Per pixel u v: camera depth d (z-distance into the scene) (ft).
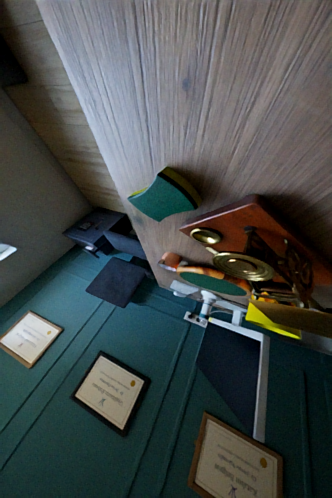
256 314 0.856
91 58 0.346
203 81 0.313
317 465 2.569
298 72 0.261
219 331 2.745
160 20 0.265
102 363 3.560
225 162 0.447
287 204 0.496
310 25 0.221
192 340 3.833
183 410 3.029
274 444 2.728
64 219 5.206
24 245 4.386
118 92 0.387
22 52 2.149
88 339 3.927
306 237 0.596
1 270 4.129
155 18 0.265
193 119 0.380
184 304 4.437
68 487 2.513
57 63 2.113
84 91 0.415
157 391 3.237
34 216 4.283
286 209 0.515
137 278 4.556
